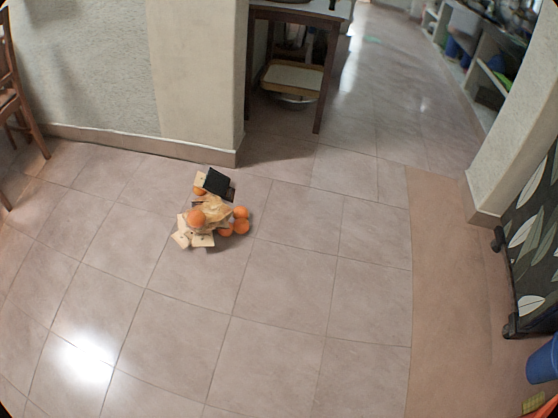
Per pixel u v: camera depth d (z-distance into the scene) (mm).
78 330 806
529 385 737
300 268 1067
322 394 788
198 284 990
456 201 1359
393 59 2470
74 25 876
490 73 1626
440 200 1350
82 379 700
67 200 1144
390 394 786
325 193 1303
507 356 842
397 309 986
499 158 1057
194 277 1004
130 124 1262
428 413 732
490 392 752
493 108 1951
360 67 2212
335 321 949
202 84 1049
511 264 952
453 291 1039
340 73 2001
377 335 922
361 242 1159
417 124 1761
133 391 720
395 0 4125
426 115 1859
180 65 998
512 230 995
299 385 804
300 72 1684
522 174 984
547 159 798
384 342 906
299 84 1582
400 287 1044
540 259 769
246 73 1368
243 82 1137
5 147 1341
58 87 1142
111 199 1176
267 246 1113
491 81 1913
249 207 1219
